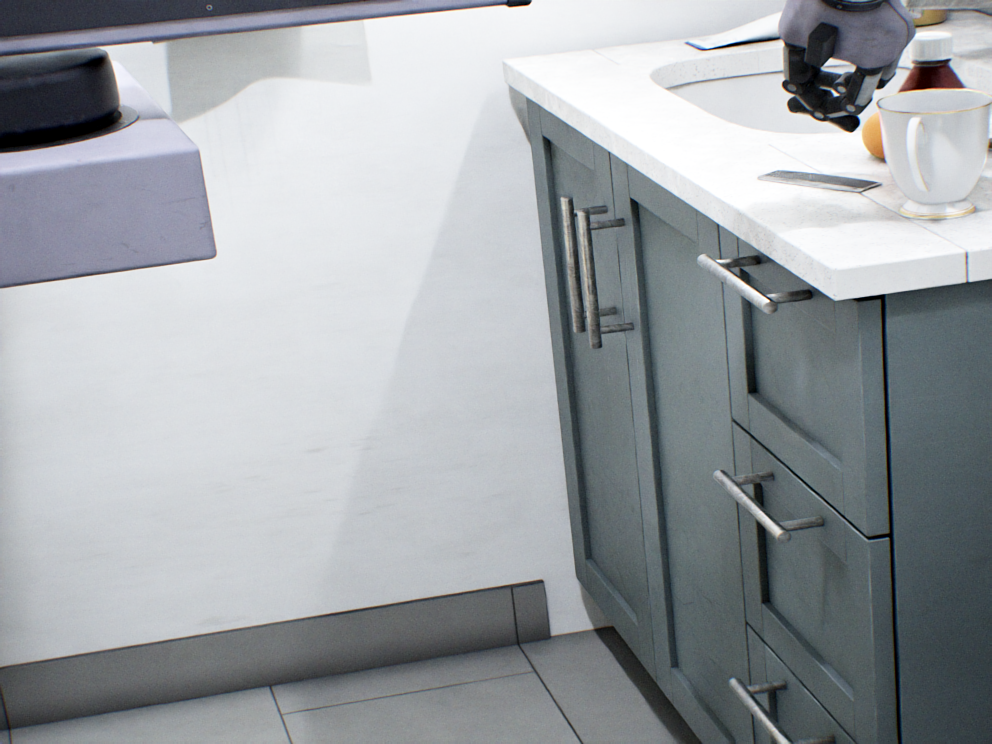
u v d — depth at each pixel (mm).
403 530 2660
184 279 2476
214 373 2527
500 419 2633
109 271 1413
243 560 2627
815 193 1786
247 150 2435
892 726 1760
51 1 1418
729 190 1816
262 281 2498
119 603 2612
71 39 1430
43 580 2578
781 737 1866
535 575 2726
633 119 2100
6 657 2605
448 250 2534
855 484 1688
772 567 1959
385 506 2642
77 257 1404
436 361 2585
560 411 2604
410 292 2544
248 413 2556
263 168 2447
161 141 1416
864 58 1628
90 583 2593
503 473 2661
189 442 2553
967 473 1682
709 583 2166
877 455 1660
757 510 1800
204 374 2525
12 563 2561
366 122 2454
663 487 2259
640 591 2407
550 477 2678
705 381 2041
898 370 1633
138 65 2372
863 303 1607
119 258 1411
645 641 2431
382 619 2690
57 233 1394
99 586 2597
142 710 2654
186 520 2590
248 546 2621
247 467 2582
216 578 2628
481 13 2436
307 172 2460
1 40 1423
